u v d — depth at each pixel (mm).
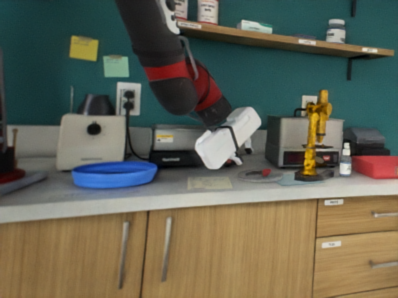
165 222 901
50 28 1273
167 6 728
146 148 1380
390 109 1832
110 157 1100
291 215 1030
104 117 1148
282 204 1017
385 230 1160
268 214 1003
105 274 860
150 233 890
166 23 731
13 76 1244
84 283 846
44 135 1263
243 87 1530
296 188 999
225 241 961
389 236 1167
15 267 798
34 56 1261
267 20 1556
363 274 1135
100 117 1143
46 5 1267
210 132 975
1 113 885
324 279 1082
